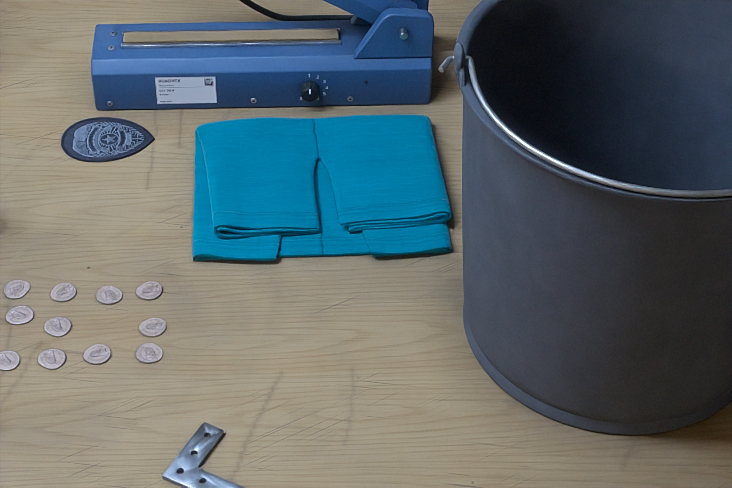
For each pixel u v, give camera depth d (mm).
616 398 1129
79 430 1155
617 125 1272
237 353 1218
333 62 1433
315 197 1349
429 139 1401
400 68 1437
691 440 1160
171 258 1299
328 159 1387
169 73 1425
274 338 1231
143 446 1144
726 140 1236
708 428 1169
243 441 1150
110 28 1459
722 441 1160
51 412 1168
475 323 1192
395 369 1209
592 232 1011
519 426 1167
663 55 1222
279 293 1270
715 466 1141
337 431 1159
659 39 1214
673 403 1138
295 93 1449
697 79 1223
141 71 1423
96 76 1422
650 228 993
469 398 1187
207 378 1197
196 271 1288
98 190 1364
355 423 1166
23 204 1348
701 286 1036
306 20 1565
